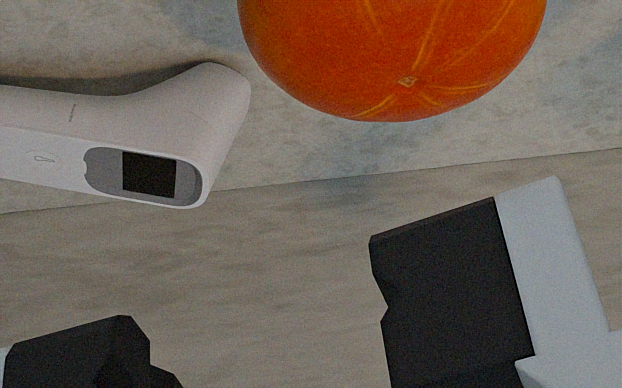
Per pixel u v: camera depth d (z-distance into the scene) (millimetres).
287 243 526
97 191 440
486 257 85
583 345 77
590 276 81
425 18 325
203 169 420
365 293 515
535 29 352
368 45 329
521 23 342
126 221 531
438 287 85
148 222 531
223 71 439
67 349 92
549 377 76
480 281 84
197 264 521
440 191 538
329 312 511
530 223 86
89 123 414
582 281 81
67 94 424
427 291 85
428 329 83
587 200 537
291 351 503
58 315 509
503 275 84
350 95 347
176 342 504
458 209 91
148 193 440
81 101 420
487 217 88
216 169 432
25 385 90
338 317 510
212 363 500
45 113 413
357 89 344
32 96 417
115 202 535
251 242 526
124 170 428
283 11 331
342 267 521
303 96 356
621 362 75
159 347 503
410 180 541
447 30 329
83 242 526
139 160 421
